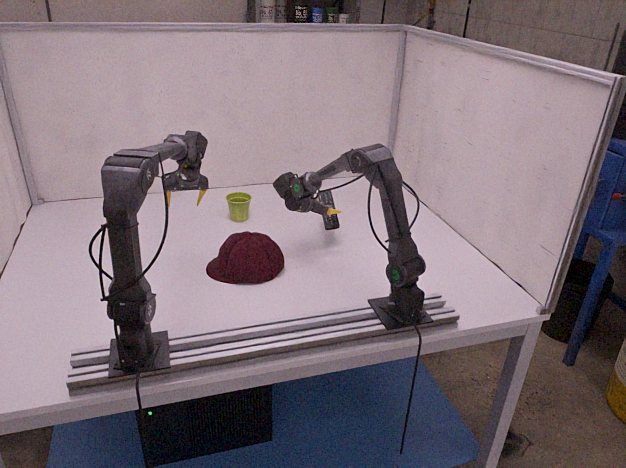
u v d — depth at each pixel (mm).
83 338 1213
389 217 1182
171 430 1584
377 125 2147
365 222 1826
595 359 2526
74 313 1298
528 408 2224
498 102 1497
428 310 1337
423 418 1856
